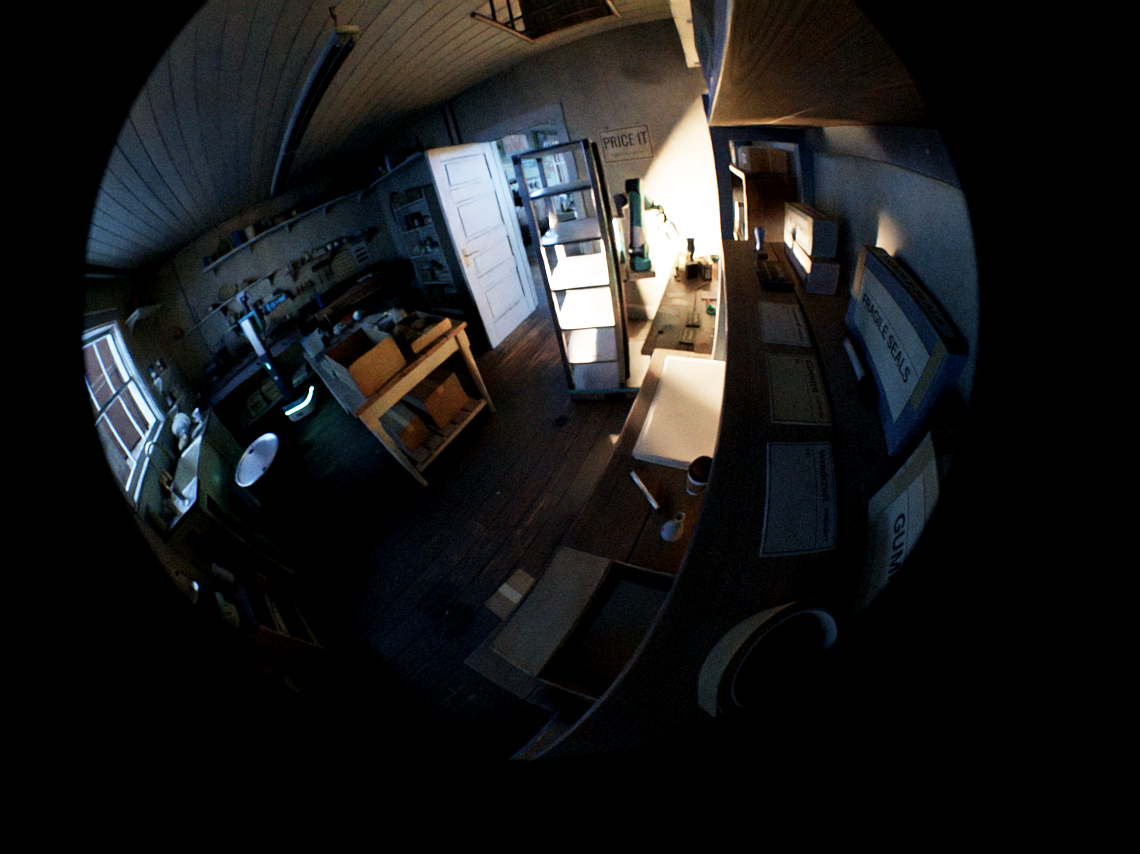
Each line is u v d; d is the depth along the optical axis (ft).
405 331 5.672
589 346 6.290
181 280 5.177
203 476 2.202
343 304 11.057
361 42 2.859
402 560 3.578
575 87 6.181
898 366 0.328
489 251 9.143
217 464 3.107
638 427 2.420
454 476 5.394
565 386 7.211
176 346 4.971
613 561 1.091
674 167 6.093
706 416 2.143
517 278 10.432
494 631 1.025
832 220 0.929
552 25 2.639
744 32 0.187
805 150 1.269
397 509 4.702
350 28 1.748
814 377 0.700
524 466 5.333
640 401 2.692
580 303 6.328
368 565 3.391
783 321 1.029
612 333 6.487
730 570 0.354
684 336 3.759
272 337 8.717
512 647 0.726
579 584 1.025
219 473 2.949
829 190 1.115
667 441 2.080
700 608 0.300
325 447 6.675
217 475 2.804
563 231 5.375
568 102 6.548
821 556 0.218
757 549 0.363
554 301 5.355
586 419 6.066
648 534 1.502
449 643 2.060
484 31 4.088
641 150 6.279
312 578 2.778
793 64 0.230
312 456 6.341
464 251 8.241
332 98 4.405
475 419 6.886
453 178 7.614
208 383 6.381
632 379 6.130
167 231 3.095
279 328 8.532
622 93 5.676
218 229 6.611
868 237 0.701
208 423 3.726
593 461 5.044
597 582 0.993
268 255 9.077
